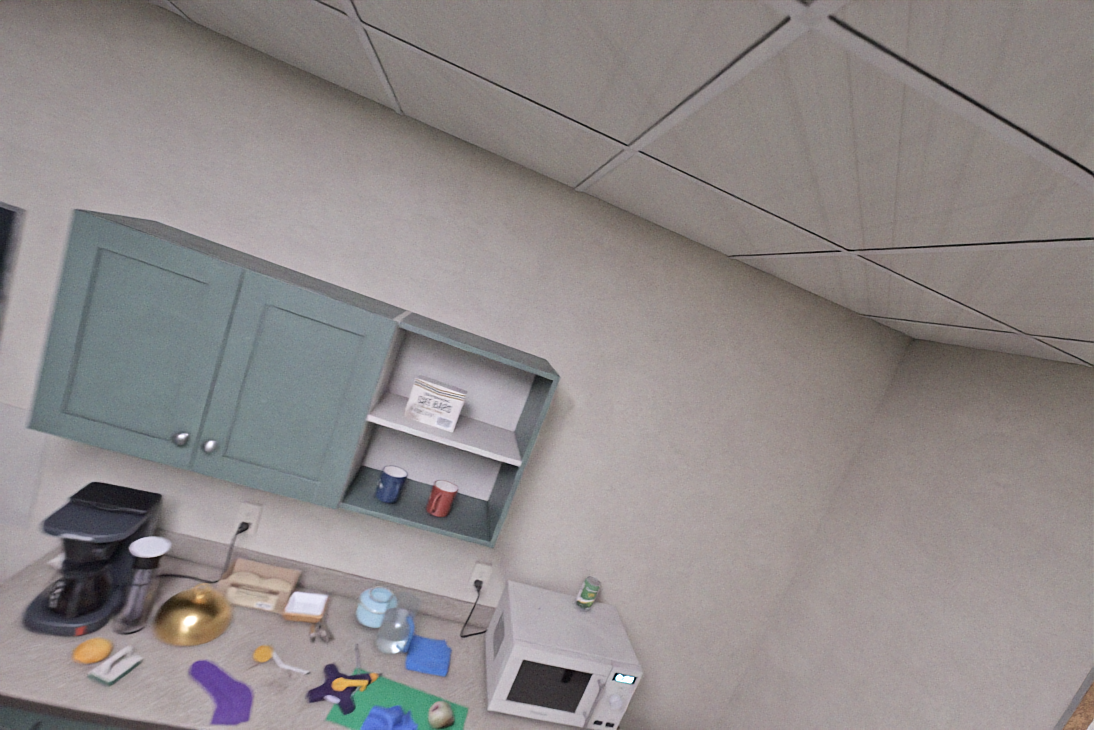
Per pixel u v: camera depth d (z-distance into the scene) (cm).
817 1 49.5
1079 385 144.4
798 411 201.3
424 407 154.9
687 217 150.0
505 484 166.7
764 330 191.3
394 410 157.2
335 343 137.9
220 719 128.3
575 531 198.1
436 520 160.2
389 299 168.4
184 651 142.7
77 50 140.9
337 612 178.4
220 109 149.2
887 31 50.2
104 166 148.0
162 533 172.1
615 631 182.7
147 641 141.5
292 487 144.1
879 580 181.2
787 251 145.0
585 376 184.6
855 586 189.3
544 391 157.3
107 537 131.9
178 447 136.9
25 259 150.1
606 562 203.3
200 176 152.2
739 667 225.9
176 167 150.7
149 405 134.2
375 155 158.2
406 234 164.7
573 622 178.7
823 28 52.7
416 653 171.3
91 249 123.5
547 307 177.0
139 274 127.0
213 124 149.8
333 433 143.3
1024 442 152.7
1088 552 130.5
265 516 178.2
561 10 68.2
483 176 164.3
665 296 182.5
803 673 197.8
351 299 146.1
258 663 147.7
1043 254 85.4
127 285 127.2
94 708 120.1
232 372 134.8
